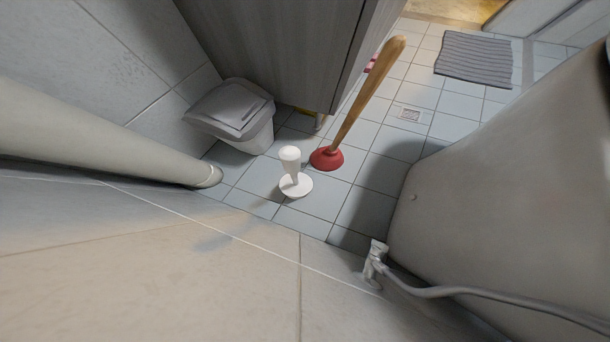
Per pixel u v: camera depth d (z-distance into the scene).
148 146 0.273
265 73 0.378
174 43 0.319
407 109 0.655
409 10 0.980
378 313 0.165
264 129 0.432
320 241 0.437
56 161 0.199
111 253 0.115
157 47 0.300
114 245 0.124
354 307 0.160
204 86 0.427
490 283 0.175
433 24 0.916
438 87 0.707
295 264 0.215
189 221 0.234
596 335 0.103
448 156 0.376
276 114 0.641
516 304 0.120
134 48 0.273
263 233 0.312
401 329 0.151
